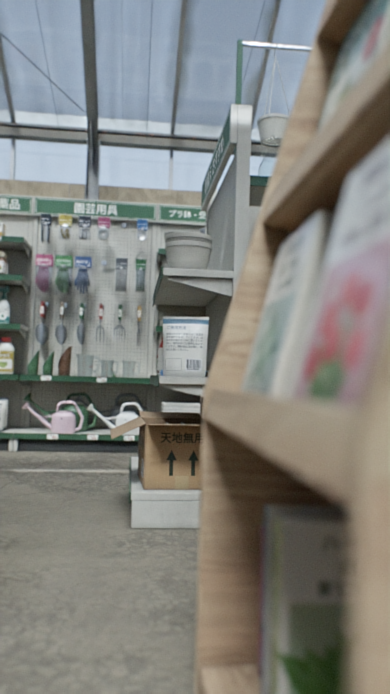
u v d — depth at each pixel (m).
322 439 0.365
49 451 3.942
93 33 3.761
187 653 1.133
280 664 0.687
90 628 1.231
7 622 1.250
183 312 2.974
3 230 4.097
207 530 0.890
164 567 1.631
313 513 0.775
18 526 2.018
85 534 1.941
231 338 0.908
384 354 0.288
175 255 2.182
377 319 0.396
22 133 4.521
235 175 2.144
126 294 4.417
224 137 2.275
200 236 2.173
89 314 4.382
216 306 2.586
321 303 0.537
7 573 1.549
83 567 1.612
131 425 2.217
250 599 0.892
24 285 4.181
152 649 1.145
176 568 1.626
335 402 0.428
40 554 1.716
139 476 2.298
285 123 2.559
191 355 2.143
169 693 0.991
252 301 0.914
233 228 2.146
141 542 1.867
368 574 0.280
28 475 3.011
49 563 1.638
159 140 4.625
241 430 0.606
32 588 1.447
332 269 0.534
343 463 0.322
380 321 0.390
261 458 0.903
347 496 0.305
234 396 0.699
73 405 4.102
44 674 1.042
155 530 2.015
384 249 0.421
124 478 3.001
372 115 0.529
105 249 4.417
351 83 0.751
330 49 0.946
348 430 0.329
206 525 0.890
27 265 4.344
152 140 4.619
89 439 3.937
